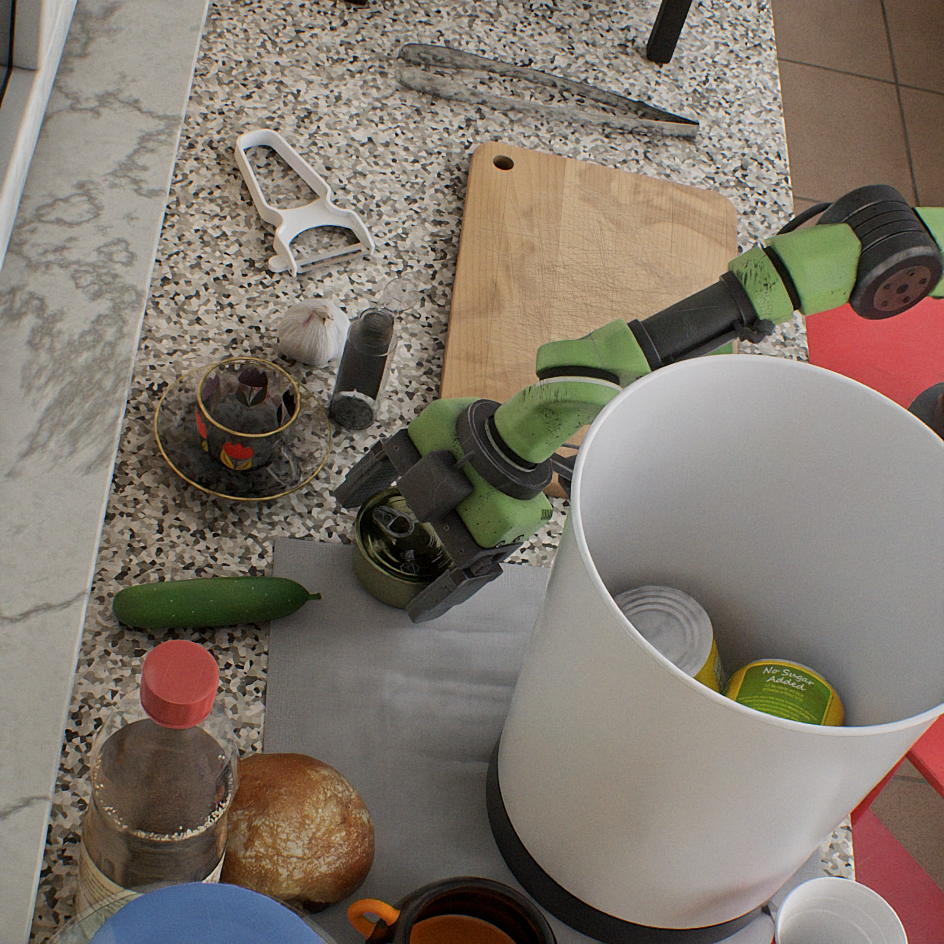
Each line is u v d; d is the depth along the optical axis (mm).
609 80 1680
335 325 1384
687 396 1084
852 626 1169
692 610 1174
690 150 1646
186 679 885
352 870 1120
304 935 808
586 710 1020
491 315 1453
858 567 1149
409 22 1671
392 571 1263
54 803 1149
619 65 1696
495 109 1623
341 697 1239
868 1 3353
